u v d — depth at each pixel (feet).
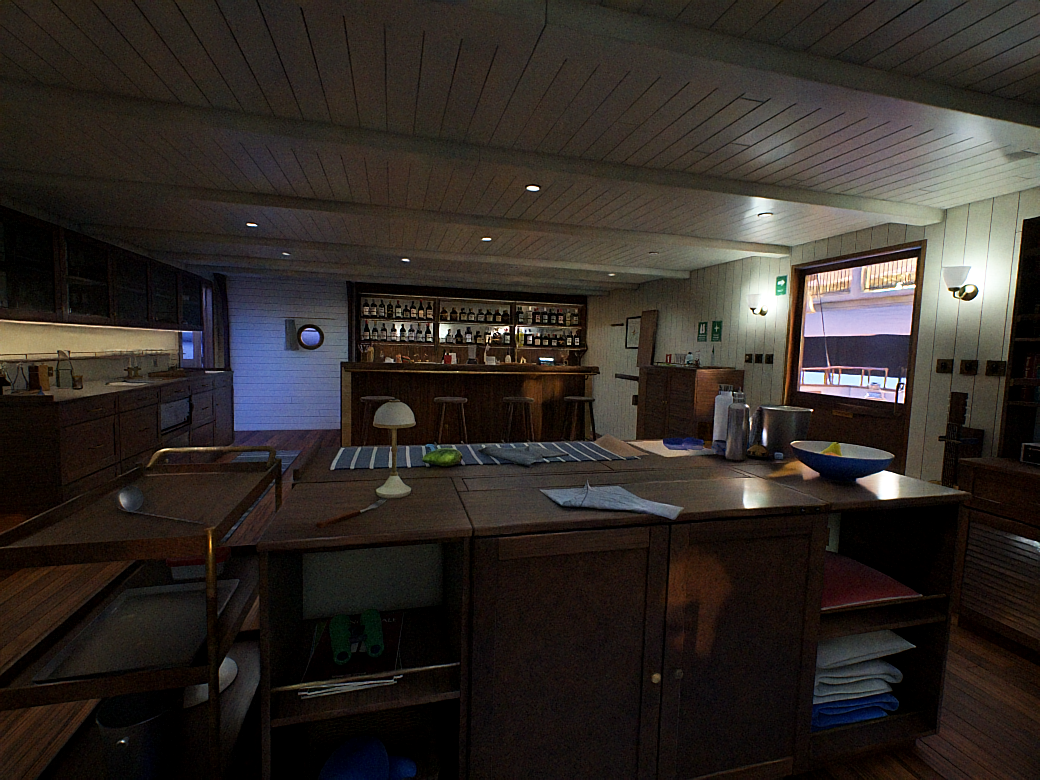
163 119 5.777
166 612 4.356
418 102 5.609
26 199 10.155
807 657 4.427
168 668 3.468
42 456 8.592
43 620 7.049
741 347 14.215
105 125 5.941
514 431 17.577
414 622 4.557
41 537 3.592
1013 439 7.593
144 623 4.179
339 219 11.061
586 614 3.832
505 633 3.668
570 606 3.790
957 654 6.868
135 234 12.490
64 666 3.609
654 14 4.030
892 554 5.494
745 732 4.346
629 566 3.895
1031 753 5.168
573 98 5.453
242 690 4.861
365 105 5.716
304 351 22.882
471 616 3.612
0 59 4.974
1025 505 6.669
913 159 6.809
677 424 14.532
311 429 22.892
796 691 4.458
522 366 16.864
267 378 22.538
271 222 11.564
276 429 22.505
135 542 3.332
